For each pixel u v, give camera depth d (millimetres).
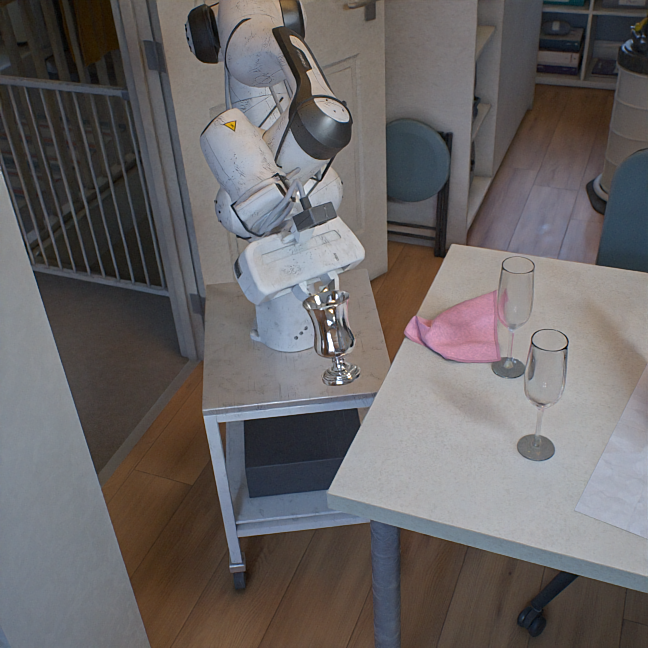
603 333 1545
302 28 1508
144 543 2141
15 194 3736
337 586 2005
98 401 2591
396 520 1250
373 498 1260
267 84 1373
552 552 1165
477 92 3246
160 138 2263
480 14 3072
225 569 2063
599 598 1938
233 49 1343
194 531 2163
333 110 1186
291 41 1283
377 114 2683
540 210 3373
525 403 1407
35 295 1227
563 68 4387
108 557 1552
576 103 4202
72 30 3379
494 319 1579
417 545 2088
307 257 1166
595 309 1605
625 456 1298
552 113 4121
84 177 3650
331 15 2385
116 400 2590
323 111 1177
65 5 3322
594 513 1213
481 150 3380
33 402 1267
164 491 2279
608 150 3293
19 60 3118
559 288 1667
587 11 4133
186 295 2571
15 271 1178
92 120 3609
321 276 1192
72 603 1466
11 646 1323
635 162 1708
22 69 3141
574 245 3151
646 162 1696
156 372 2689
